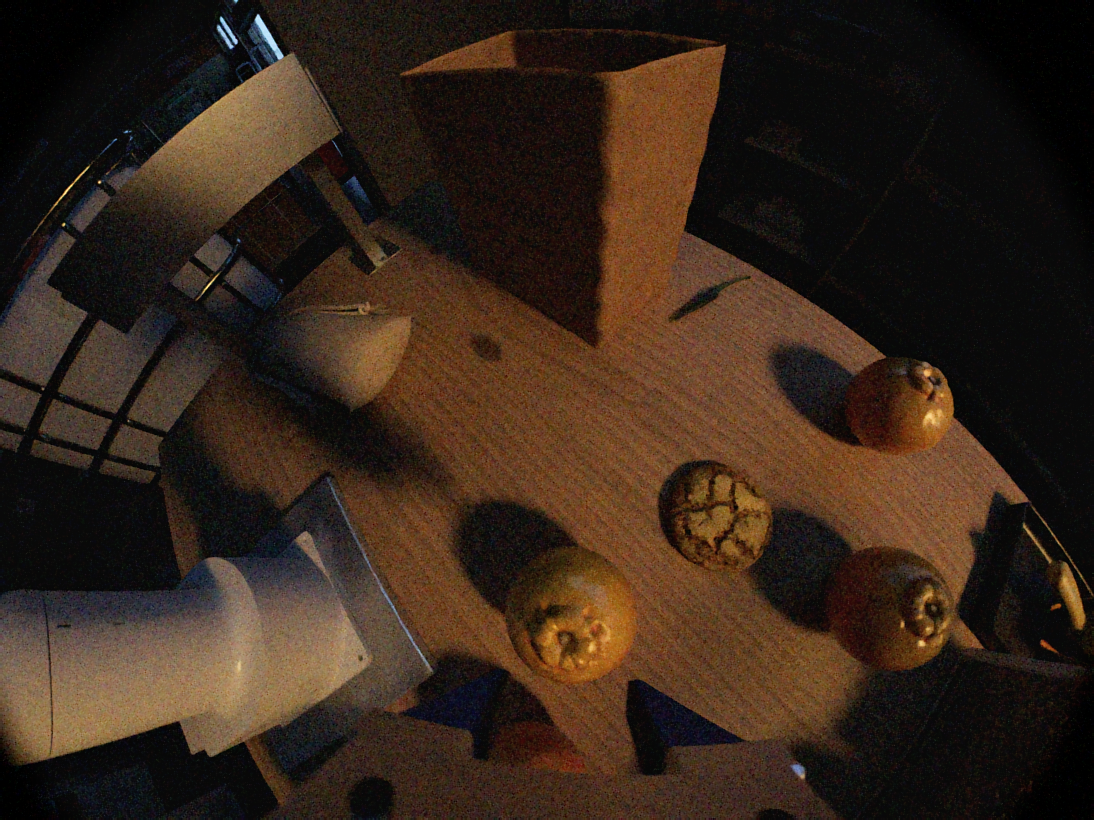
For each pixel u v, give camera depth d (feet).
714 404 0.748
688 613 0.610
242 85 0.415
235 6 6.885
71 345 1.369
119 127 10.513
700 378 0.776
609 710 0.572
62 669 0.167
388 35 2.441
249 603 0.478
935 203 1.721
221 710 0.405
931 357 2.770
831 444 0.660
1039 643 0.326
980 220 1.432
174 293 0.702
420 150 4.022
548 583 0.479
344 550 0.741
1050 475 1.851
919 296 2.702
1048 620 0.330
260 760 0.615
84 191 11.320
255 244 4.877
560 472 0.759
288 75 0.467
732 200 4.164
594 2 2.809
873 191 2.403
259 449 0.966
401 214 1.291
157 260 0.537
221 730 0.400
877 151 2.564
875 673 0.475
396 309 1.052
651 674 0.583
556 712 0.587
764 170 4.119
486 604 0.687
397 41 2.564
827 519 0.610
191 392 2.603
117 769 2.170
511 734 0.476
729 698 0.535
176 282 2.010
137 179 0.384
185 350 2.372
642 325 0.857
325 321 0.867
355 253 1.230
